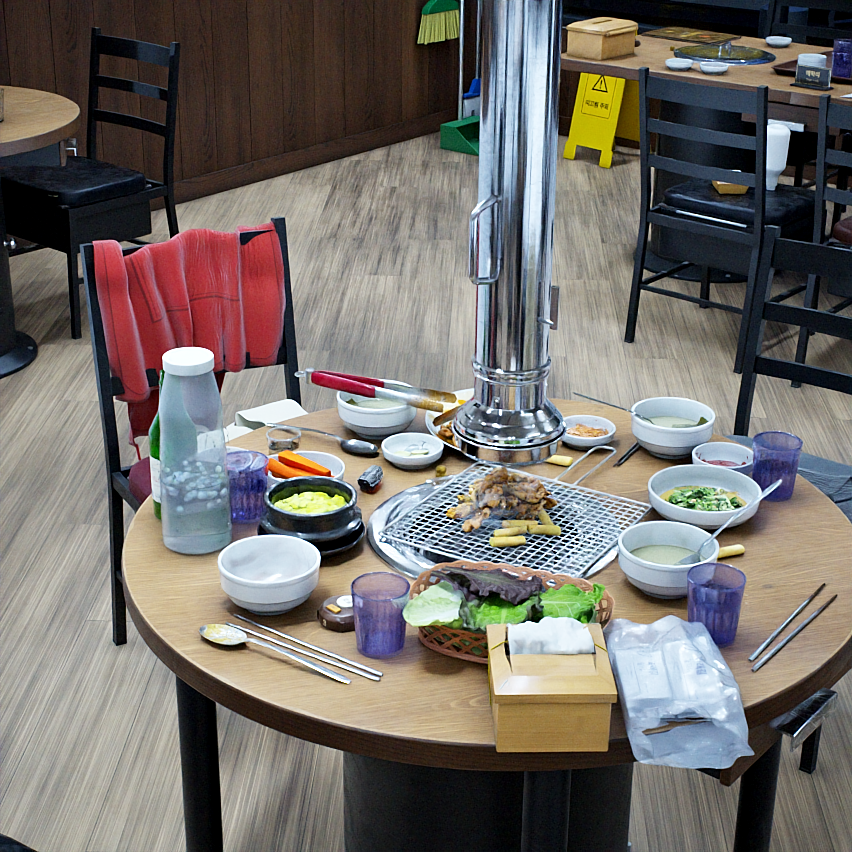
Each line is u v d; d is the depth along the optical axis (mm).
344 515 2081
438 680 1829
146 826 2741
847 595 2021
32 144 4291
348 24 6918
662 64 5326
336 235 6006
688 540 2066
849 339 4513
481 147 1962
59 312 5174
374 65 7124
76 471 4059
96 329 3006
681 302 5329
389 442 2397
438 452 2353
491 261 1996
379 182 6728
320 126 6943
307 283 5474
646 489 2302
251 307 3158
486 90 1925
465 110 7587
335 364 4770
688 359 4838
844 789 2858
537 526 2135
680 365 4791
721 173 4589
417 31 7301
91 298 2988
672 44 5679
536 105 1911
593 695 1669
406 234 6027
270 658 1869
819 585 2045
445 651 1877
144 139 6161
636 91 7028
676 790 2851
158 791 2833
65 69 5776
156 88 5035
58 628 3346
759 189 4538
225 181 6559
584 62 5370
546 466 2371
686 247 4860
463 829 2116
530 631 1726
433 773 2095
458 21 7397
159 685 3149
